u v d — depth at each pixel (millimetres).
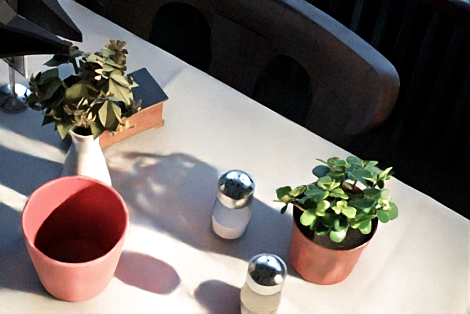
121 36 1398
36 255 1085
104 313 1157
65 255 1185
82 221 1183
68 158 1182
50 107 1112
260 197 1268
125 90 1100
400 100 2129
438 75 1946
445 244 1254
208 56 2421
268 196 1270
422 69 1954
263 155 1305
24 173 1255
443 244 1254
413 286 1216
